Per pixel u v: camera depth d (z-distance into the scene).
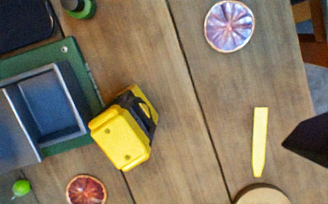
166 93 0.357
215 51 0.340
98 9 0.333
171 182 0.392
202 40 0.337
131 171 0.390
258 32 0.332
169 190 0.395
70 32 0.342
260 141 0.367
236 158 0.377
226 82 0.350
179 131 0.371
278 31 0.331
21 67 0.345
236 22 0.326
